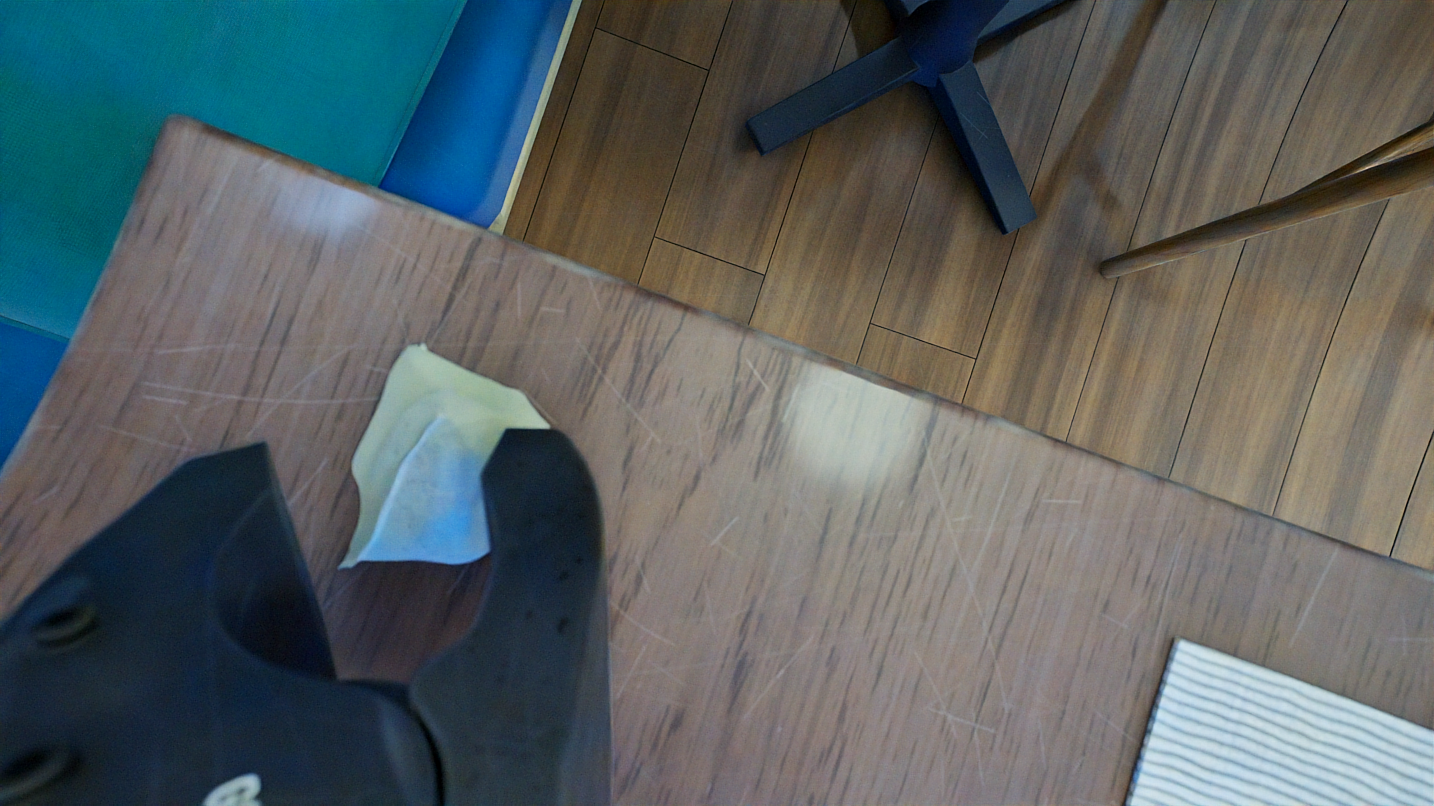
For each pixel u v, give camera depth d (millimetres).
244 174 230
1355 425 1077
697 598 243
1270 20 1067
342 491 232
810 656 246
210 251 229
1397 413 1082
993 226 1027
